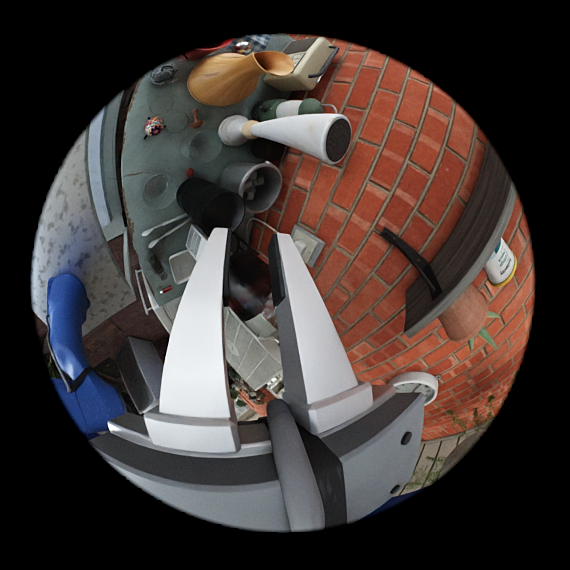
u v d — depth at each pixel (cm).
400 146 18.2
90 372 8.7
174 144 19.2
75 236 10.5
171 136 17.0
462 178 11.1
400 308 35.8
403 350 38.2
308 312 5.3
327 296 52.4
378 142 21.1
